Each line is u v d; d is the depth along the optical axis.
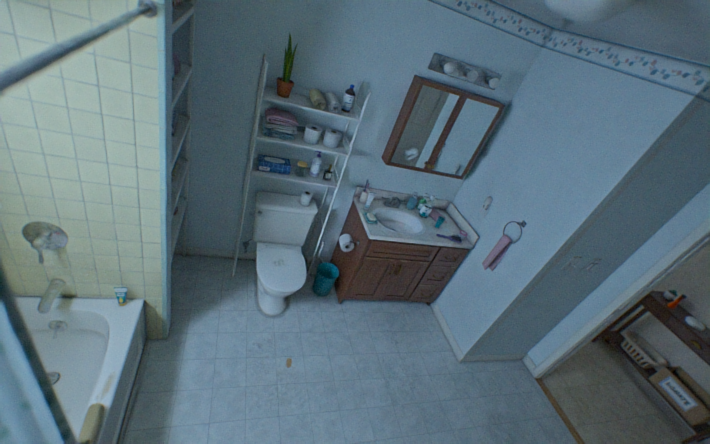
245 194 2.360
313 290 2.965
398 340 2.830
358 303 3.028
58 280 1.736
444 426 2.345
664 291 3.334
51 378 1.781
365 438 2.120
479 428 2.414
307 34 2.033
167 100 1.356
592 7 0.826
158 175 1.512
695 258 3.144
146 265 1.814
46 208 1.496
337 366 2.461
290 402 2.155
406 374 2.588
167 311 2.093
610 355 3.543
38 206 1.482
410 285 2.946
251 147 2.379
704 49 1.282
